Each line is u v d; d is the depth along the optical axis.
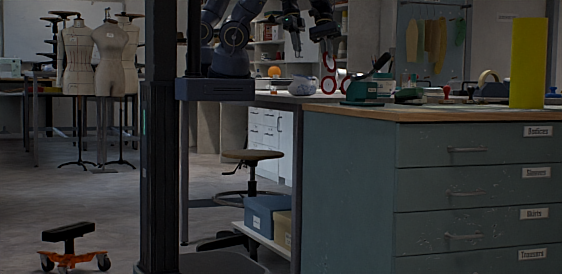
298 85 2.828
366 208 2.265
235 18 2.587
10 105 10.724
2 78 10.193
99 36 7.153
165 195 2.726
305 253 2.697
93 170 7.465
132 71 7.702
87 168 7.705
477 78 6.697
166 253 2.742
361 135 2.286
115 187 6.460
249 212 3.426
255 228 3.355
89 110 11.158
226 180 6.998
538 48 2.463
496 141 2.216
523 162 2.262
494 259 2.253
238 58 2.621
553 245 2.338
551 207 2.321
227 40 2.598
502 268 2.268
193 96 2.574
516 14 6.796
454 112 2.152
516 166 2.254
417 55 6.205
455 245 2.193
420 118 2.093
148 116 2.694
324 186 2.538
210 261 2.964
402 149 2.093
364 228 2.279
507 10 6.757
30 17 10.691
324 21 2.710
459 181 2.178
